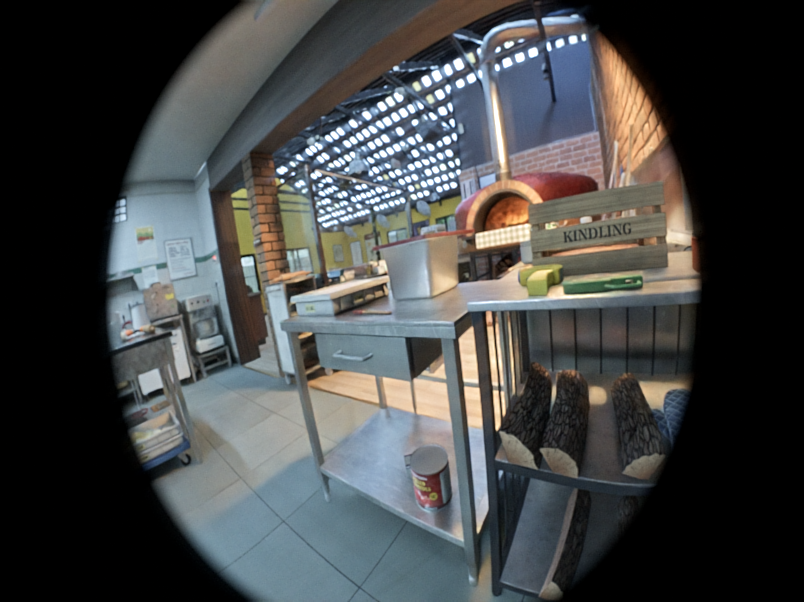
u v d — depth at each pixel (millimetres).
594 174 4355
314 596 856
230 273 3852
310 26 1891
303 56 2012
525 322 1077
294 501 1340
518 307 575
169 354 1612
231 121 2863
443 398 2099
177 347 3332
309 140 4759
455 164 7839
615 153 2403
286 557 1026
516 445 643
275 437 1960
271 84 2329
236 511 1290
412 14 1419
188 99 2211
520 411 730
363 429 1526
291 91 2170
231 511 1290
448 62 5095
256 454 1778
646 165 1406
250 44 1875
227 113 2690
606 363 1024
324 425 2029
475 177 5551
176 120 2438
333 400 2401
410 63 3984
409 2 1412
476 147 5544
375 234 4668
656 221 576
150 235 3522
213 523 1201
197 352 3831
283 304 2633
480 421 1737
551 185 3066
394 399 2226
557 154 4646
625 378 772
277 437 1957
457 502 956
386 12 1512
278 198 3057
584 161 4403
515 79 4816
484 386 671
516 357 1277
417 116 6488
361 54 1685
